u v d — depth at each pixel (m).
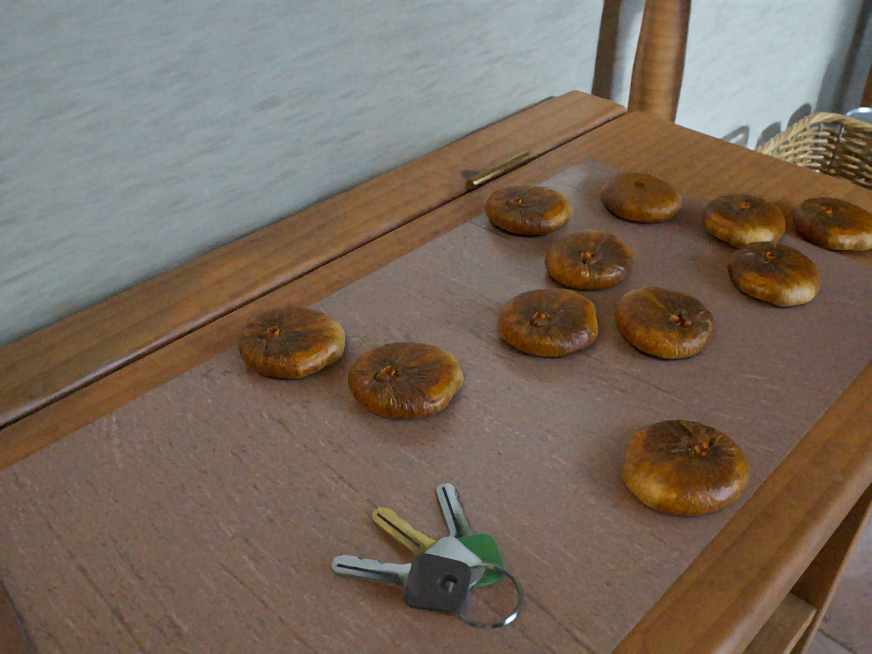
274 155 0.529
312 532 0.330
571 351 0.408
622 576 0.313
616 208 0.513
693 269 0.477
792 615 0.709
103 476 0.353
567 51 0.705
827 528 0.340
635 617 0.299
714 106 0.951
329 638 0.293
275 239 0.508
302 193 0.560
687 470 0.334
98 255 0.469
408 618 0.299
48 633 0.293
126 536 0.328
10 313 0.446
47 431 0.378
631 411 0.384
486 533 0.329
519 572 0.315
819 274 0.453
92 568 0.316
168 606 0.303
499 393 0.394
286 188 0.548
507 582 0.311
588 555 0.321
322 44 0.519
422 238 0.509
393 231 0.516
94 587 0.309
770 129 1.100
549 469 0.356
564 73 0.715
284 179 0.544
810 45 1.080
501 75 0.656
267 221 0.548
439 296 0.456
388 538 0.327
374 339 0.426
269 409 0.385
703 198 0.548
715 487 0.328
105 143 0.444
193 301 0.457
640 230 0.511
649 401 0.390
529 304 0.425
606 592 0.308
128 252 0.483
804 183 0.566
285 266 0.485
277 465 0.358
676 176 0.573
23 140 0.412
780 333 0.430
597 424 0.378
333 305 0.450
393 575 0.305
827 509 0.342
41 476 0.352
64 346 0.426
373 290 0.461
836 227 0.491
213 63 0.470
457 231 0.510
